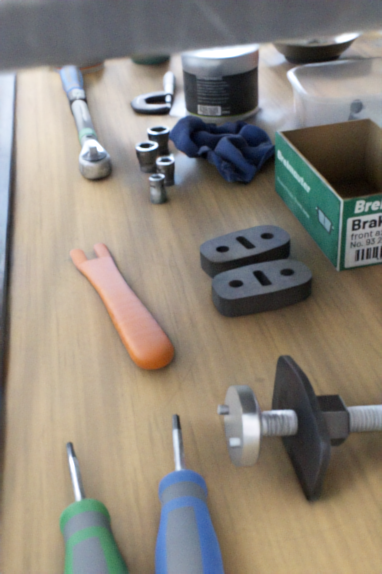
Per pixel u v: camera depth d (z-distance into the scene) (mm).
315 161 797
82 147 915
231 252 673
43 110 1076
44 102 1105
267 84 1110
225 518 450
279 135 763
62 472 490
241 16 184
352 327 601
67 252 731
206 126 891
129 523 452
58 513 462
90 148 853
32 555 437
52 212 805
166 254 716
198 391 548
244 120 995
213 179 849
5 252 720
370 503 453
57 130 1007
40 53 181
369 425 477
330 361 567
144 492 471
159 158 839
